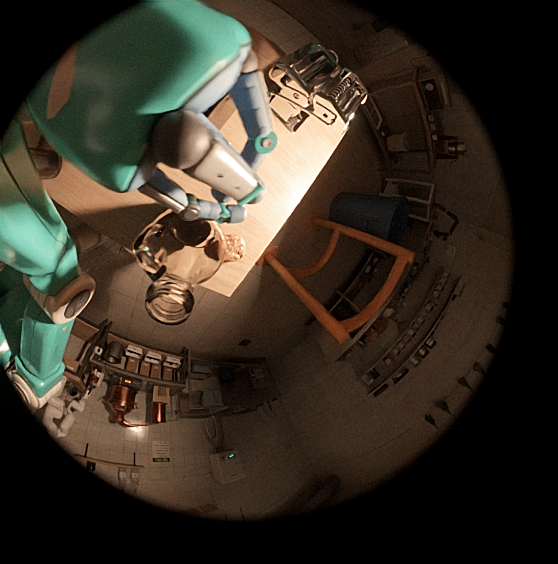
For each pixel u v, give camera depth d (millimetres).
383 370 1173
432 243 1258
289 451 980
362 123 1126
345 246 1838
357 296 2227
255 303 1721
